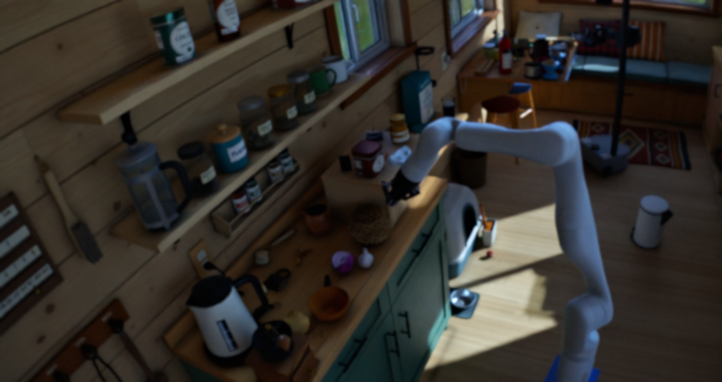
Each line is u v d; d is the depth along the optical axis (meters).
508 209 3.164
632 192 3.099
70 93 0.983
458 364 2.213
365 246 1.630
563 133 0.996
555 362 1.310
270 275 1.548
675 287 2.335
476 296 2.561
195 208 1.151
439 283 2.117
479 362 2.202
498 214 3.135
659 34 3.811
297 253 1.640
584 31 3.069
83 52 0.991
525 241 2.871
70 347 1.040
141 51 1.137
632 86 3.761
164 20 0.990
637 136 3.705
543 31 4.287
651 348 2.058
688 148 3.449
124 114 1.121
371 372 1.598
